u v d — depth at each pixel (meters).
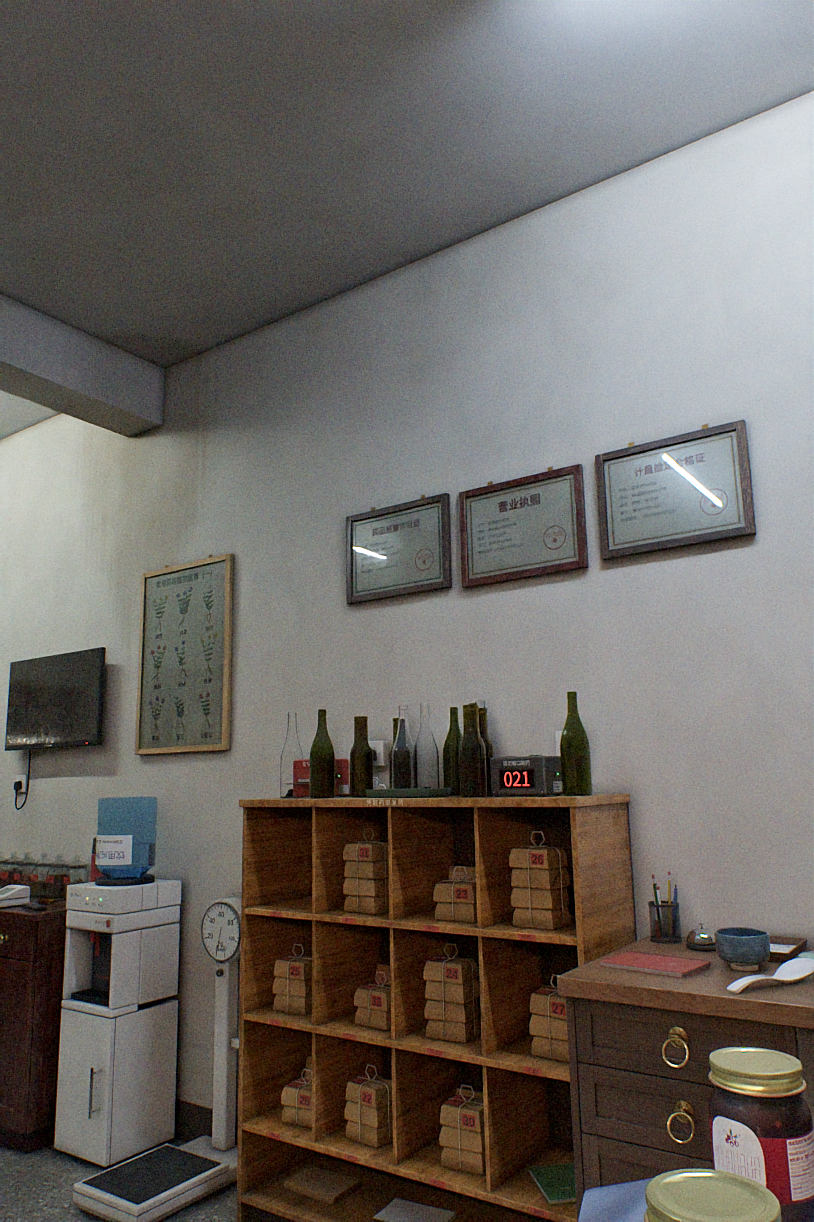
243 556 3.589
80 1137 3.148
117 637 3.997
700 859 2.371
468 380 3.056
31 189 2.838
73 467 4.406
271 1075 2.822
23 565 4.543
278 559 3.470
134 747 3.815
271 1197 2.639
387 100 2.498
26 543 4.557
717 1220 0.466
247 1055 2.750
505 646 2.817
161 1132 3.254
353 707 3.142
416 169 2.783
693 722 2.435
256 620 3.492
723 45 2.334
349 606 3.221
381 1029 2.542
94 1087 3.143
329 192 2.883
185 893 3.501
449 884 2.487
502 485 2.883
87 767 3.986
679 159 2.709
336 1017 2.683
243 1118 2.705
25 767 4.270
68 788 4.046
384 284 3.353
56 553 4.383
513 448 2.908
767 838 2.281
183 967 3.447
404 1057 2.463
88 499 4.289
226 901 3.232
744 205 2.567
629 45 2.328
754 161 2.568
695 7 2.217
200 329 3.732
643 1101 1.834
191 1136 3.291
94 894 3.296
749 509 2.407
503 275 3.034
